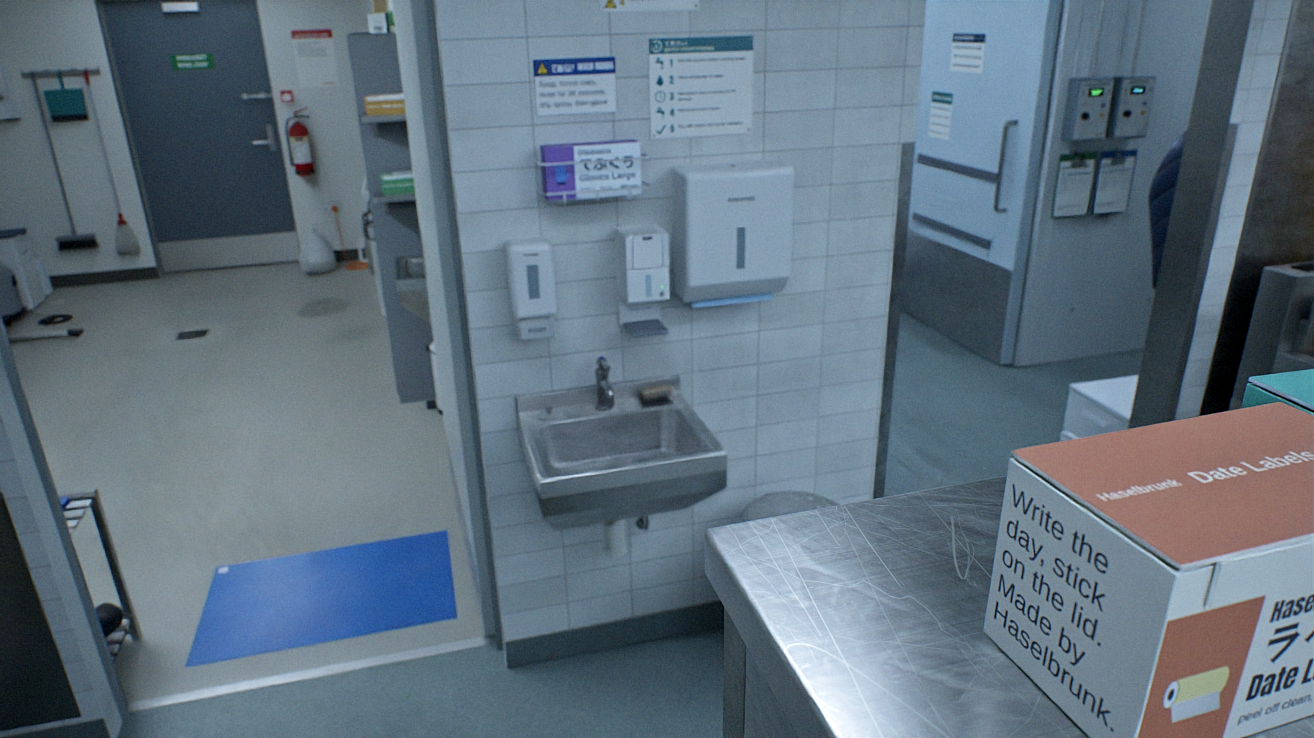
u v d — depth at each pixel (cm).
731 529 38.6
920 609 33.1
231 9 648.9
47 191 649.4
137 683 262.1
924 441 398.4
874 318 255.8
